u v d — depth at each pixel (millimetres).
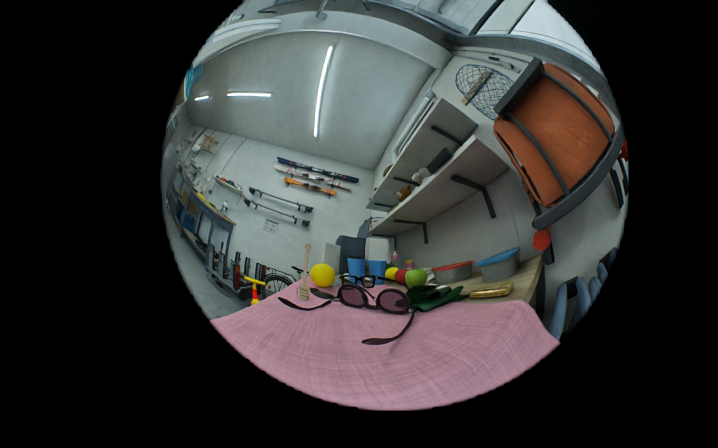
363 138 2078
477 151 313
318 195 1924
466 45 625
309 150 2188
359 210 2121
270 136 1742
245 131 1434
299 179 1891
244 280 434
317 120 1672
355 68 1157
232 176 1101
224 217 609
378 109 1670
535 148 147
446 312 107
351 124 1843
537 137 141
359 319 97
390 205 1283
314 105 1487
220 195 796
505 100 173
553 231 159
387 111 1702
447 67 909
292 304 65
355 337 54
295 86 1164
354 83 1325
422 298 152
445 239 603
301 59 871
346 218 1940
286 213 1494
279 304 61
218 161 909
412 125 1564
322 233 1629
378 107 1645
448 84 867
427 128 597
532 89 124
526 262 187
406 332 70
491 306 78
